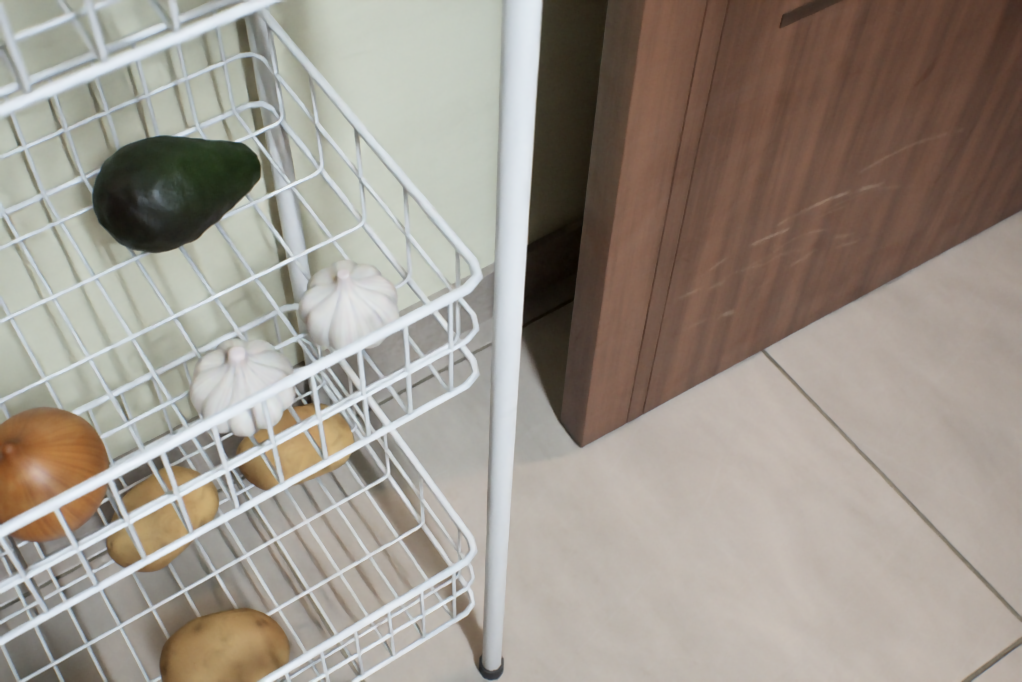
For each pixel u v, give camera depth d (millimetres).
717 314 1138
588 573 1126
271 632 915
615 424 1191
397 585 1121
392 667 1079
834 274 1211
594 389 1115
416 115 1018
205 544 1145
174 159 739
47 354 973
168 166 737
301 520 1158
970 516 1155
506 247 622
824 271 1194
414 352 1250
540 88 1084
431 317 1223
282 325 1114
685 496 1169
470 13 970
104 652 1088
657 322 1086
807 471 1183
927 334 1270
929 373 1244
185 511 650
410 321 641
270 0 447
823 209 1100
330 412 663
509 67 530
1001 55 1070
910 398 1227
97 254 928
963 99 1091
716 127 915
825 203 1094
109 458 1042
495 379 717
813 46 906
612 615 1103
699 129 905
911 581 1119
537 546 1142
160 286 990
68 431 648
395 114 1003
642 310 1056
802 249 1135
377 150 707
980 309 1287
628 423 1214
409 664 1080
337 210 1046
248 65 882
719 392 1233
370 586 1121
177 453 1144
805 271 1171
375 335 634
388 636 919
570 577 1124
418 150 1050
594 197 943
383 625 1100
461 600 1113
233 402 679
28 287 913
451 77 1010
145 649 1089
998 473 1180
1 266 884
